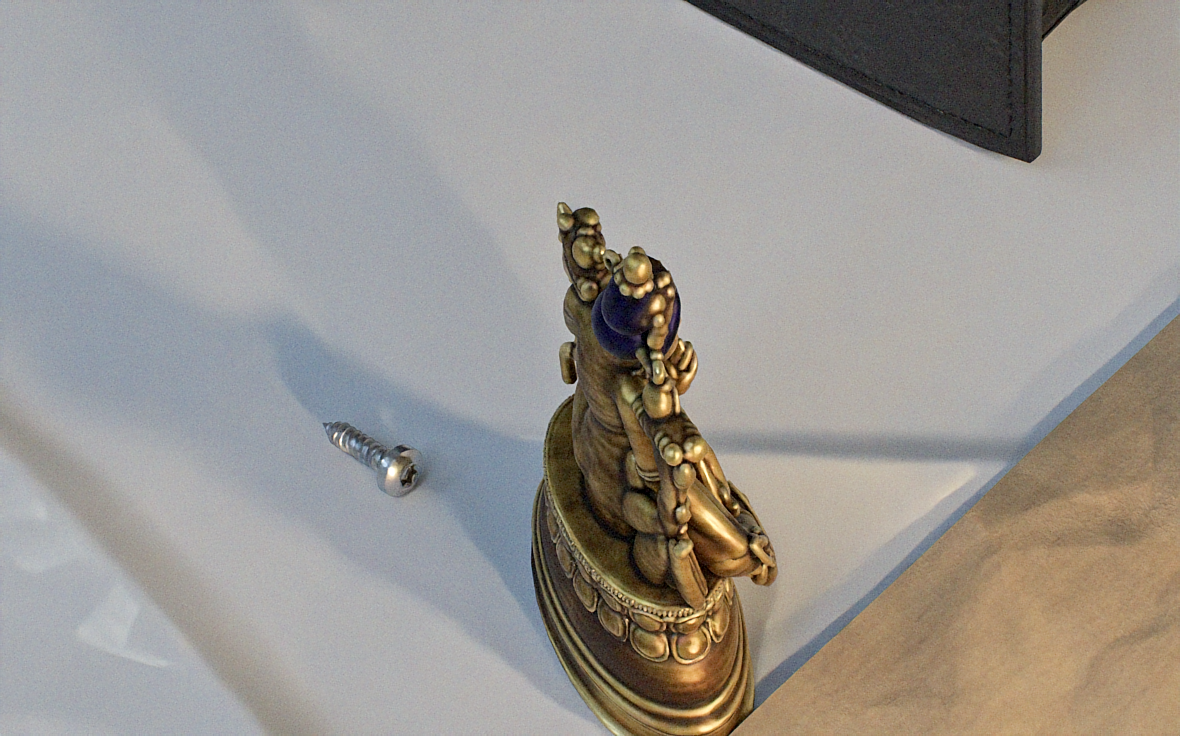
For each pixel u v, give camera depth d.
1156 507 0.530
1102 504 0.531
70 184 0.585
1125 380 0.547
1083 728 0.504
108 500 0.538
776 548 0.529
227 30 0.610
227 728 0.506
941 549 0.526
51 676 0.515
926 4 0.570
